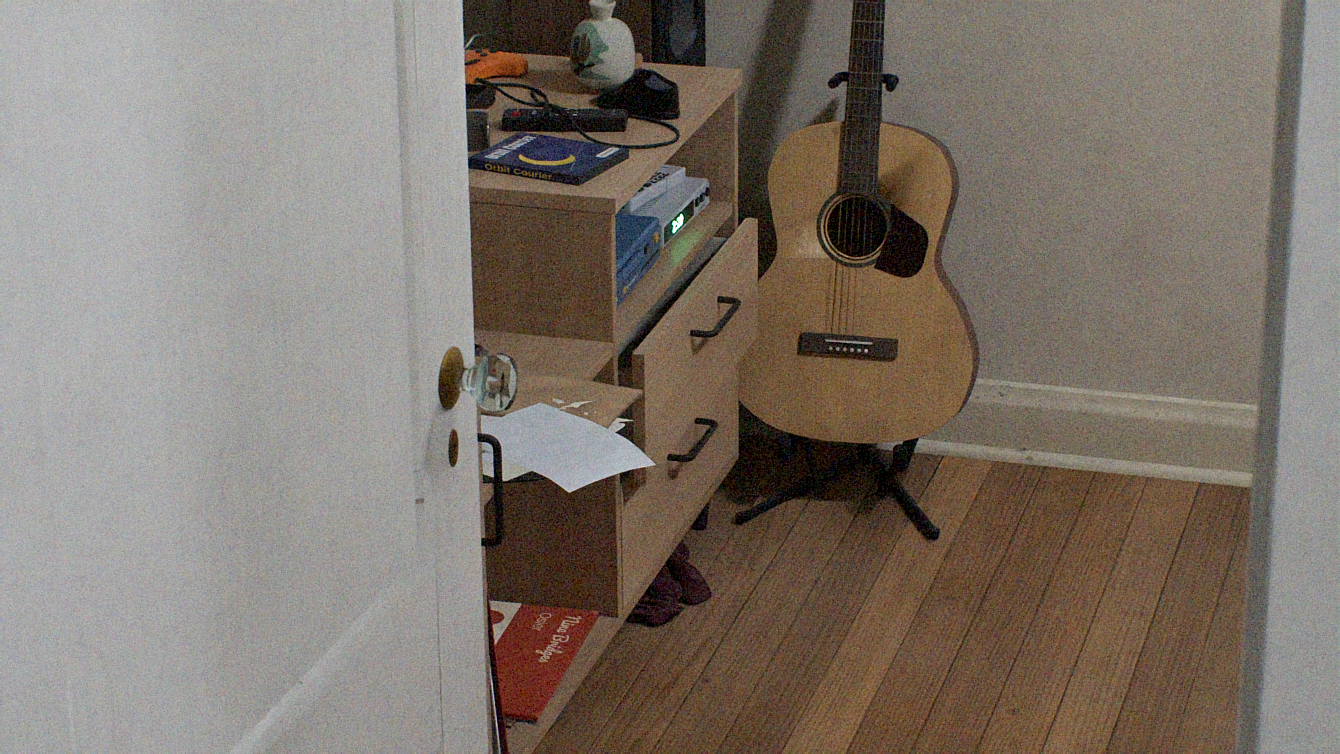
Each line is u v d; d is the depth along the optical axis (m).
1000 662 4.491
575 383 4.068
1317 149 1.627
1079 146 4.971
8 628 2.193
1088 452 5.124
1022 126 4.985
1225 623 4.600
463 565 3.018
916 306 4.867
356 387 2.755
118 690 2.386
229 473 2.530
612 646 4.547
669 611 4.608
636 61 4.658
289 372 2.619
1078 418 5.108
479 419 3.660
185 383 2.438
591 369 4.131
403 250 2.823
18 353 2.165
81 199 2.250
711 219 4.682
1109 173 4.973
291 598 2.671
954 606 4.660
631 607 4.420
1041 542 4.865
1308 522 1.700
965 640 4.555
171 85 2.363
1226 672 4.456
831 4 5.002
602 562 4.339
